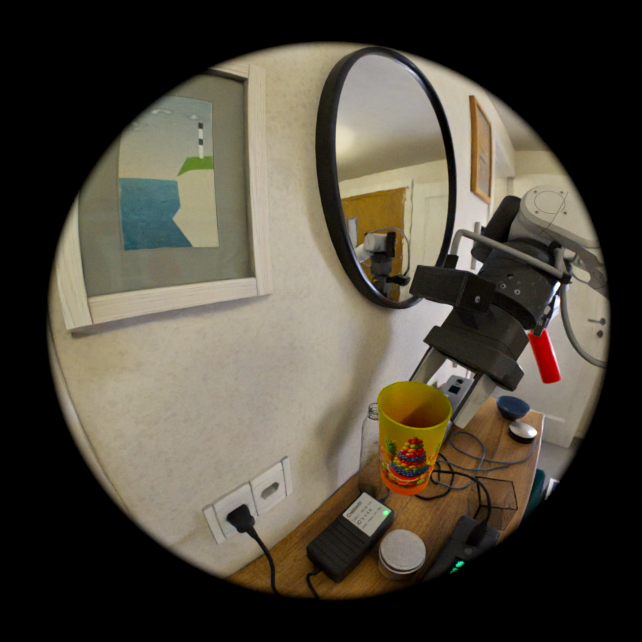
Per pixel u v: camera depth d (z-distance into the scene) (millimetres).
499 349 231
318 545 376
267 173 281
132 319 211
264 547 285
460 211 798
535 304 232
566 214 214
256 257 270
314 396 420
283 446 387
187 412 265
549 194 230
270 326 327
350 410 514
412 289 256
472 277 201
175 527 268
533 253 235
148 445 237
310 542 385
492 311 250
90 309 169
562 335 1525
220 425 298
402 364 663
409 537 377
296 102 285
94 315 172
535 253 235
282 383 362
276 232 307
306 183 325
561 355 1553
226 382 295
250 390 323
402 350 646
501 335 233
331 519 467
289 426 389
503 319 240
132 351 215
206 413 282
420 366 304
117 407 211
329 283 395
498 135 1142
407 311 624
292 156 300
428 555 380
